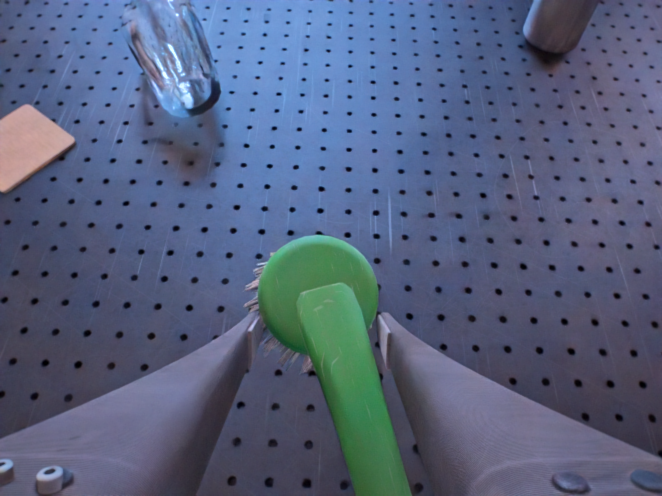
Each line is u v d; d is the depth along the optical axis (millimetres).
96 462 67
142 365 368
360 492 144
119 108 504
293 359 174
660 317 397
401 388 129
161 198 446
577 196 460
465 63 554
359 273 170
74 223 430
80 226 429
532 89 538
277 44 563
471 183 464
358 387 151
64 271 405
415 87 531
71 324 382
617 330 390
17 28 569
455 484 76
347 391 150
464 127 502
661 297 407
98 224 430
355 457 145
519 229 439
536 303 401
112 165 465
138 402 88
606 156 487
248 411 351
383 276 411
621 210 453
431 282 409
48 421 80
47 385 357
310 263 167
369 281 170
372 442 146
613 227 442
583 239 435
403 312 394
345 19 591
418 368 115
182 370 108
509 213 447
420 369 114
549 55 566
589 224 443
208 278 405
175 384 98
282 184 458
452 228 437
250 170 466
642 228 443
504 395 95
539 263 421
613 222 445
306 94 521
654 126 511
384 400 153
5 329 378
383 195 454
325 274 167
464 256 423
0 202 440
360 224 437
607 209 453
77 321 383
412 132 496
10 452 68
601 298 405
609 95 534
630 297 406
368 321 167
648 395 364
